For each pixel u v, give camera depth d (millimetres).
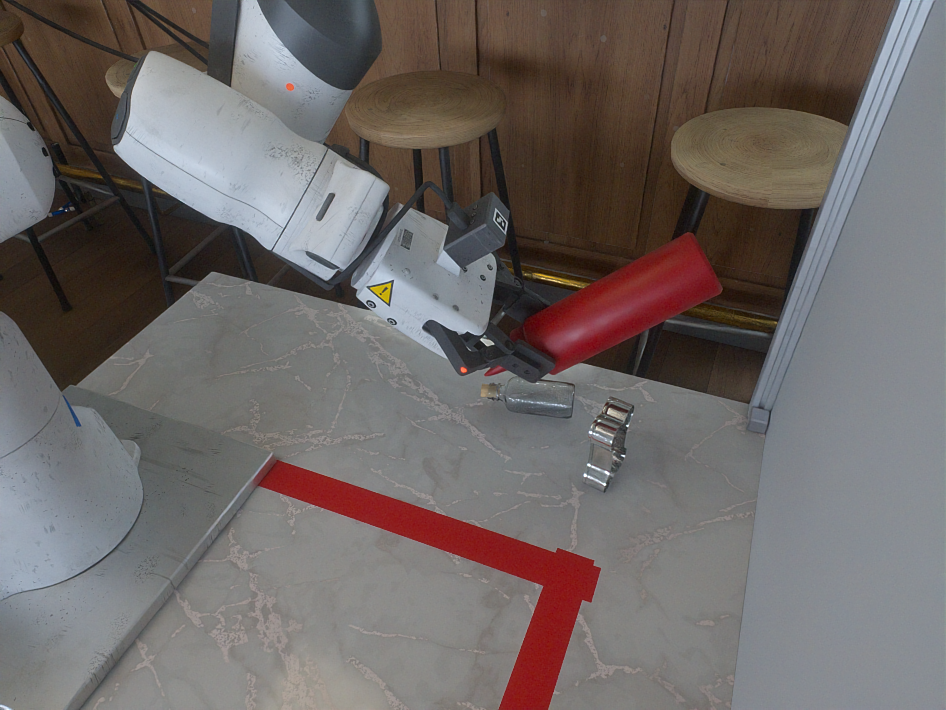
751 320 1694
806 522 410
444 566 607
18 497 541
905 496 256
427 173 2024
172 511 643
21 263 2428
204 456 691
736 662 534
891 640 235
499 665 541
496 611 574
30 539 565
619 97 1647
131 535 625
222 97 451
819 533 371
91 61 2303
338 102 523
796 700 336
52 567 585
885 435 299
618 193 1809
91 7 2154
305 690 533
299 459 705
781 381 677
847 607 292
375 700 525
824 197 560
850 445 353
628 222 1852
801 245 1410
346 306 894
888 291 358
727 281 1838
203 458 689
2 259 2452
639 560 603
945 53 377
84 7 2166
